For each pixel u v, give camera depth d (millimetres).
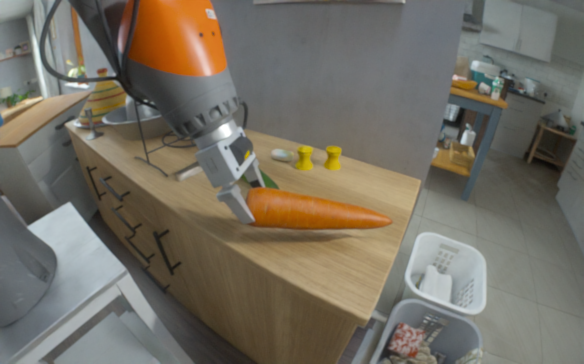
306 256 394
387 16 484
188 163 654
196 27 241
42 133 1052
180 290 851
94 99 939
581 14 1709
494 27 2442
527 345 781
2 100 3005
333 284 347
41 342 252
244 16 685
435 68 480
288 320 444
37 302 297
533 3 2110
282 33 648
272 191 366
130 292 422
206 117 278
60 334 286
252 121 859
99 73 941
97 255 420
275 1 585
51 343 268
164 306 1057
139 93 301
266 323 514
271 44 683
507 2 2171
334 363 435
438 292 1033
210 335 960
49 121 1096
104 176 831
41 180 1066
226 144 312
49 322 274
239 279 476
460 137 2377
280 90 740
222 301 610
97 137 826
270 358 648
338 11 538
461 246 1097
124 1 252
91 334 603
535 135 2883
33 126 1029
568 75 2210
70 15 2026
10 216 296
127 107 775
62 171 1241
